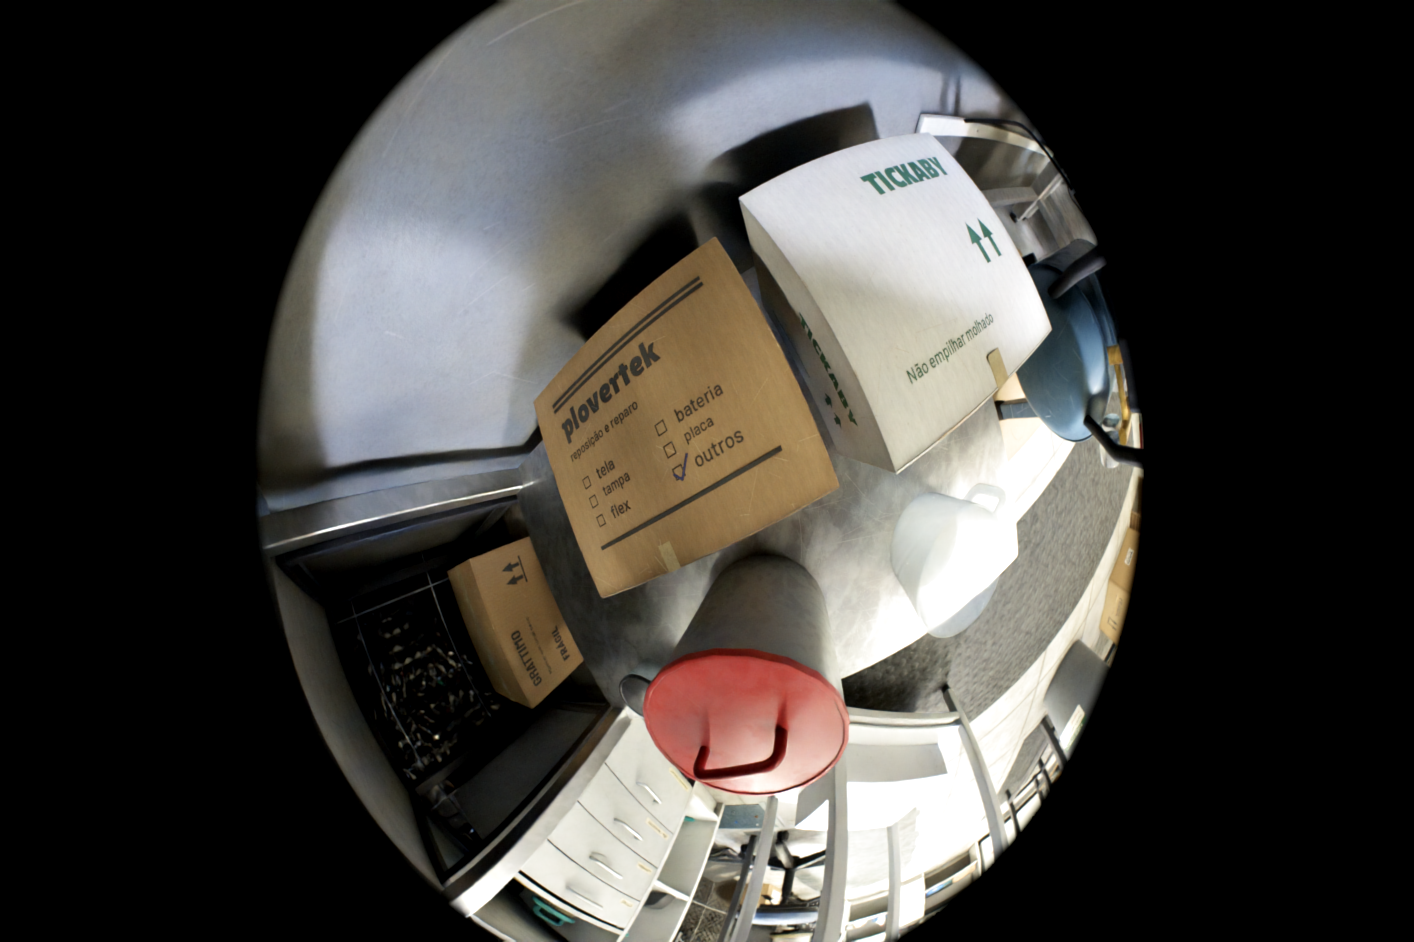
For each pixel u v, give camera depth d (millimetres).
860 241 128
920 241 111
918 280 117
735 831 689
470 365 260
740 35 57
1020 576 323
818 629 222
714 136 163
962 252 97
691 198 234
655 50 65
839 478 319
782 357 182
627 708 475
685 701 190
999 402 332
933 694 426
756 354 187
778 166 217
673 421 212
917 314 121
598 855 255
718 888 647
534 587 723
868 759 325
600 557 247
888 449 138
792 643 186
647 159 167
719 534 207
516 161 105
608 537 242
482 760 443
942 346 117
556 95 72
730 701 177
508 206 136
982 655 367
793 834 596
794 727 162
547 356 357
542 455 476
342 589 235
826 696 153
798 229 140
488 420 385
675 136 153
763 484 194
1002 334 93
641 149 155
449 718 432
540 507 490
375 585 364
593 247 238
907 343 127
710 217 273
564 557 479
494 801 265
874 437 154
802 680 158
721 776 149
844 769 274
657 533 224
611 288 313
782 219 143
